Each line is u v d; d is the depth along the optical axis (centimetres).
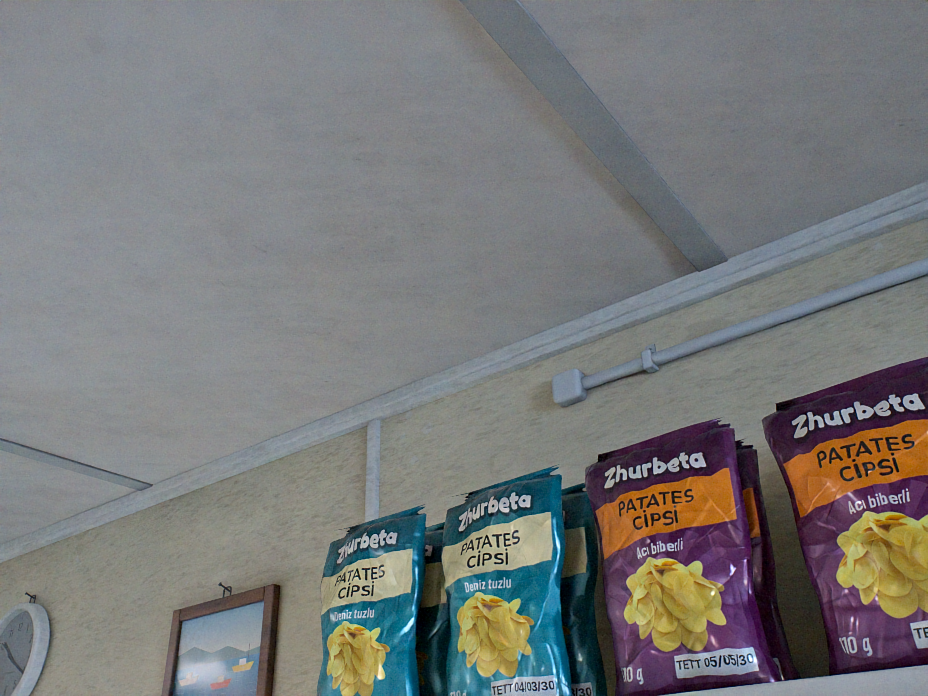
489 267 105.7
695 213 97.7
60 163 87.0
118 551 167.7
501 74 78.6
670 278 109.3
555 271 107.0
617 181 92.3
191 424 142.7
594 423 110.7
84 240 98.2
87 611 165.9
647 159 89.5
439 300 111.9
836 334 95.5
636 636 74.1
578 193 93.9
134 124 82.6
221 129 83.5
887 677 58.0
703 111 83.7
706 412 101.5
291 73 77.7
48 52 74.9
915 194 94.2
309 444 143.2
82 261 101.7
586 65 78.1
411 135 85.1
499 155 88.1
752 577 72.5
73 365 123.7
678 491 77.4
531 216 97.1
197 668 138.1
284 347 121.3
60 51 74.8
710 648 69.0
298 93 79.8
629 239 101.6
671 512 76.4
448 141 86.0
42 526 185.2
